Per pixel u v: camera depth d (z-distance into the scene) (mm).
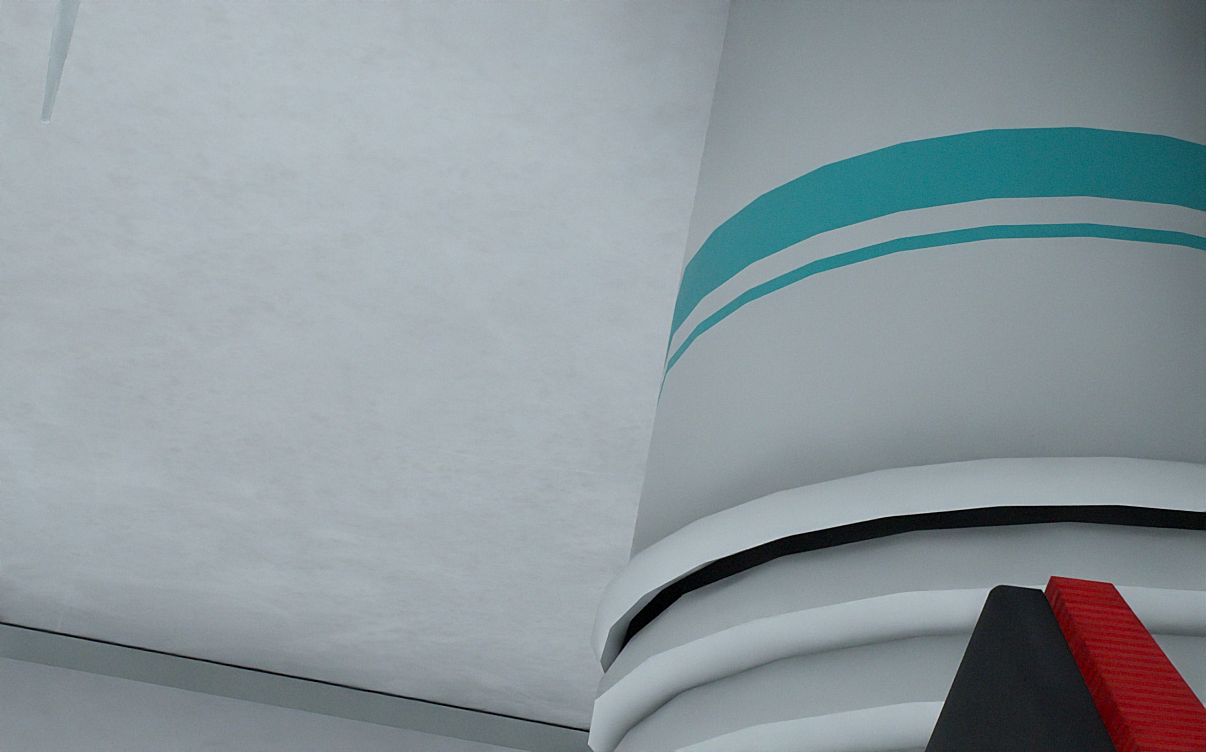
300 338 306
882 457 148
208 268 289
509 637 413
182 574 391
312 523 366
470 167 263
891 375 152
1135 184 158
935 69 166
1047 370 148
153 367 316
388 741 447
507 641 415
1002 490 142
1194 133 162
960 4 169
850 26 173
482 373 313
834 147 167
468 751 454
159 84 250
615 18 235
